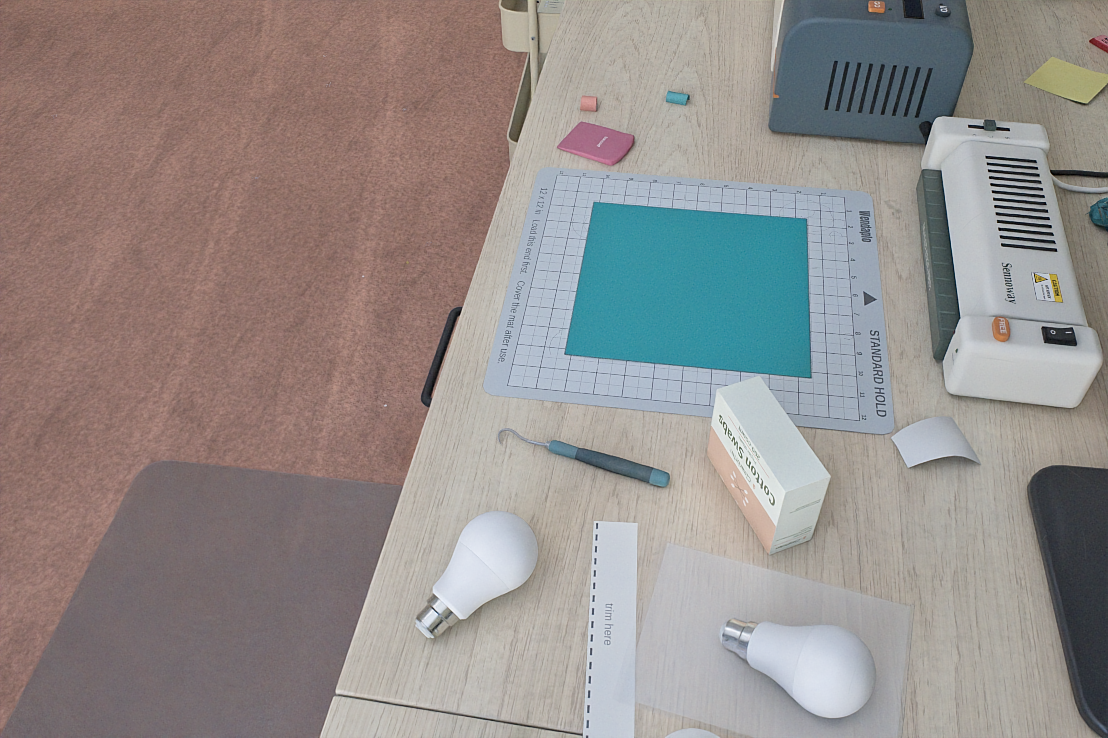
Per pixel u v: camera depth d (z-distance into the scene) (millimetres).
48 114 2498
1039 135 1022
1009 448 846
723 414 786
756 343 929
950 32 1020
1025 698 702
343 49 2679
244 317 2014
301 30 2747
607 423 870
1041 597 753
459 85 2556
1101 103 1177
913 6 1042
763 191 1077
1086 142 1127
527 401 888
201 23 2780
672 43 1279
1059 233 926
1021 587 759
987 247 913
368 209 2233
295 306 2033
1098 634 718
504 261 1011
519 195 1080
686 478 830
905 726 690
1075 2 1331
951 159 1028
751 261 1003
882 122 1107
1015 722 691
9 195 2286
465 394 895
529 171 1108
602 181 1092
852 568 772
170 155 2378
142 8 2840
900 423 865
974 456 836
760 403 773
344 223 2203
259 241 2167
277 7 2832
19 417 1850
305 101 2519
